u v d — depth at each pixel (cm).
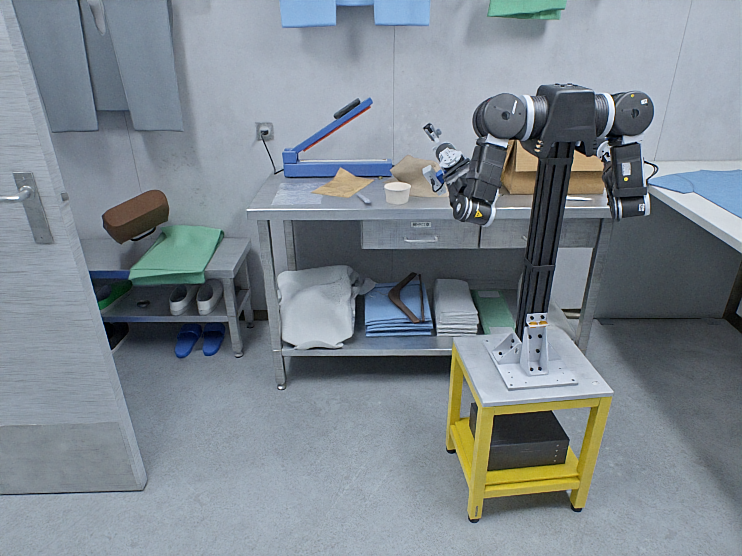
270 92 219.7
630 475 174.7
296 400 210.5
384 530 157.1
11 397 151.9
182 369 229.7
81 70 203.2
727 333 250.7
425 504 165.2
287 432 194.4
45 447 160.8
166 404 209.1
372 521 159.9
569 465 159.6
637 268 250.3
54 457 162.7
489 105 116.3
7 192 124.5
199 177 236.6
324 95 220.0
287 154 207.4
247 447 187.8
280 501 166.8
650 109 120.1
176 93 207.1
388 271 257.1
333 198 187.7
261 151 231.0
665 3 203.3
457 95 219.5
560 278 257.9
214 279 249.2
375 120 224.4
